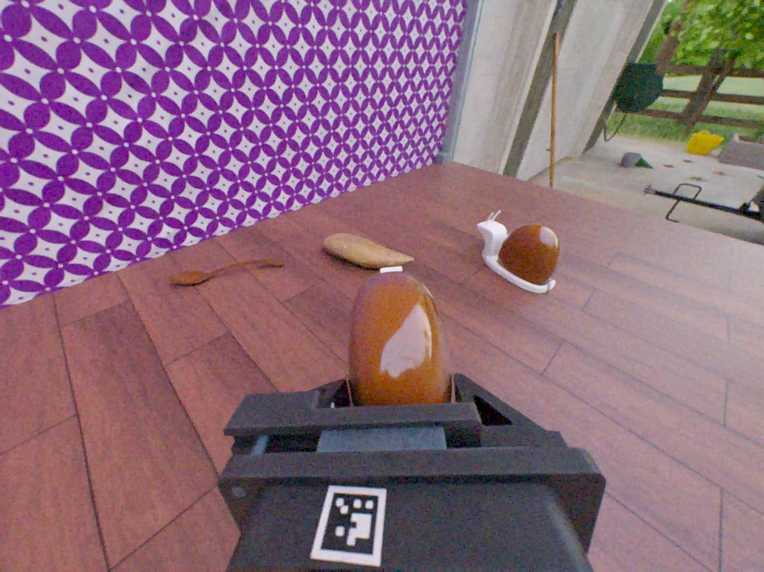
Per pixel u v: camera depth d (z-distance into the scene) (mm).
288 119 649
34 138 408
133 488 284
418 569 61
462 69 952
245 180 645
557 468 73
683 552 258
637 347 438
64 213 465
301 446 100
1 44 356
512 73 1874
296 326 453
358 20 656
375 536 68
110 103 444
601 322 477
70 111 420
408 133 949
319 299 503
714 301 526
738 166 4139
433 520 69
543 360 415
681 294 539
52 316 456
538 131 2913
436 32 833
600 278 571
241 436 105
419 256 616
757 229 2606
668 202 3040
